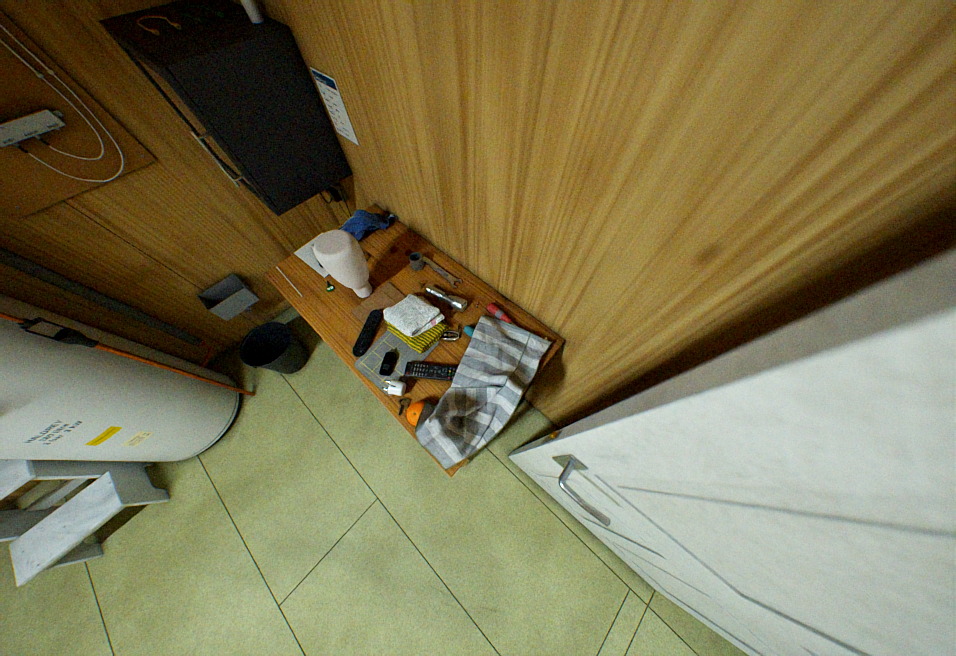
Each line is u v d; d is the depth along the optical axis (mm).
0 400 823
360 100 767
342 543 1330
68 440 1004
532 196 578
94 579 1283
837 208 301
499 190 632
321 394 1677
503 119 505
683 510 368
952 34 205
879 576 205
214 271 1492
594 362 845
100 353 1046
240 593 1250
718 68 292
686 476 292
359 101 774
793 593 322
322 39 704
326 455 1516
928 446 122
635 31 316
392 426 1582
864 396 125
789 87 270
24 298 1066
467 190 711
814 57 250
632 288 560
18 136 837
